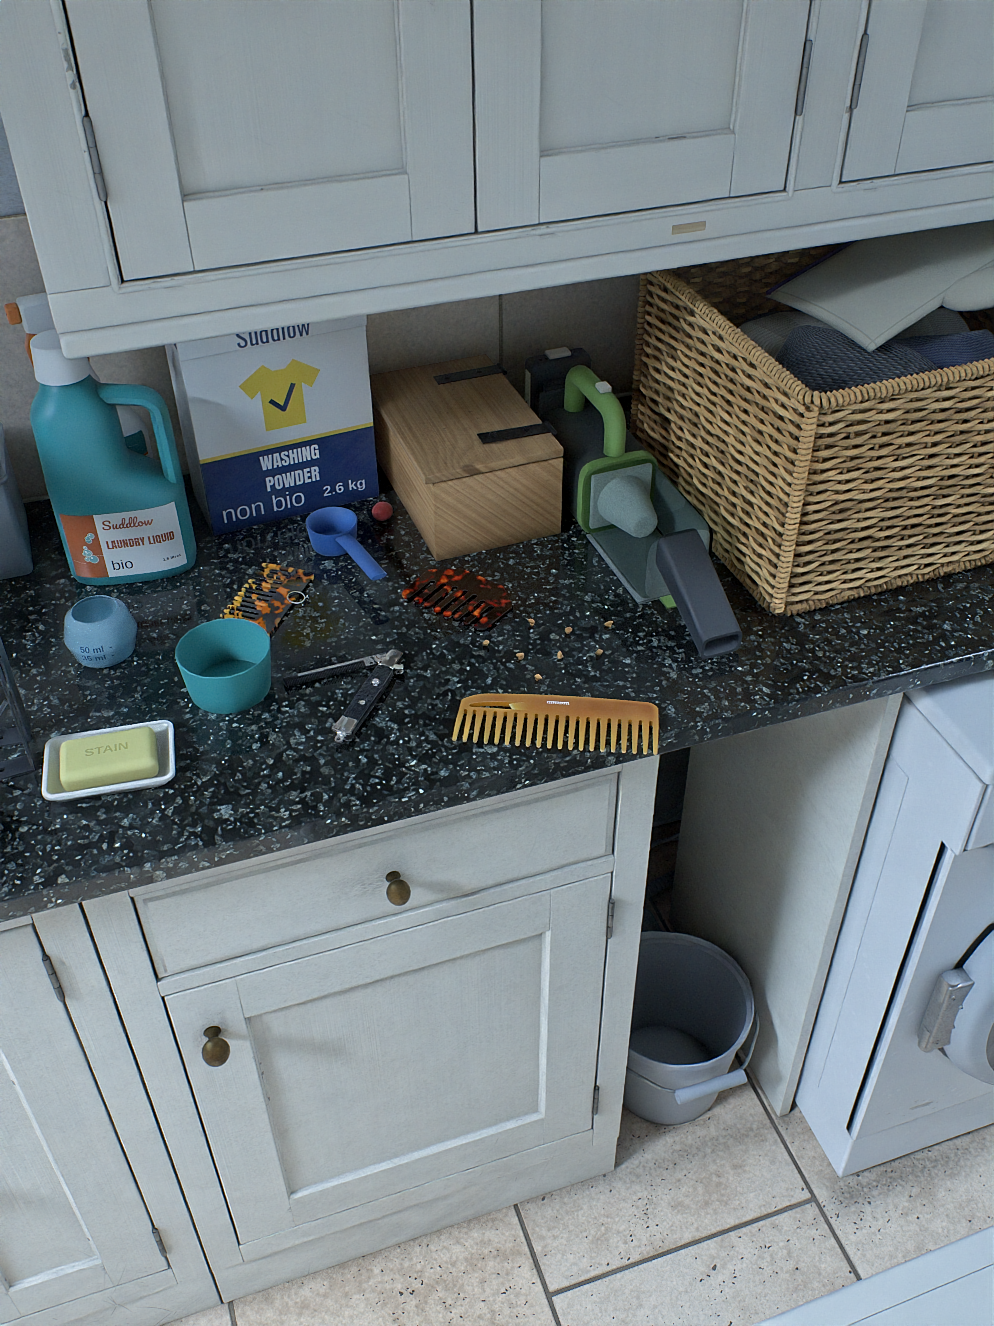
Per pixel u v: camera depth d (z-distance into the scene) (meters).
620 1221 1.716
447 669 1.229
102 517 1.280
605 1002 1.479
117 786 1.085
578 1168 1.731
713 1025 1.884
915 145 1.195
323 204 1.043
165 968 1.185
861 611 1.295
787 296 1.375
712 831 1.837
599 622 1.284
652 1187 1.753
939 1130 1.747
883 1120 1.656
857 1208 1.728
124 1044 1.233
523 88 1.038
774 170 1.161
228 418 1.329
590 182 1.109
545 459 1.337
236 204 1.020
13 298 1.321
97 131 0.952
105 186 0.978
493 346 1.545
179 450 1.492
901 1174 1.765
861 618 1.286
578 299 1.544
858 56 1.117
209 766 1.128
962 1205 1.730
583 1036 1.511
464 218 1.091
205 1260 1.547
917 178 1.216
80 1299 1.504
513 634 1.270
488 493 1.337
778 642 1.257
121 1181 1.378
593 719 1.162
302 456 1.394
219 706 1.173
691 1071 1.696
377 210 1.061
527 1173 1.691
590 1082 1.586
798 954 1.643
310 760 1.133
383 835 1.173
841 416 1.142
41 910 1.035
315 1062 1.374
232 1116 1.371
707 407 1.319
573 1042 1.512
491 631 1.274
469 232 1.101
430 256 1.102
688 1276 1.659
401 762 1.130
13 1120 1.262
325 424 1.382
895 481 1.224
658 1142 1.804
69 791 1.094
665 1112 1.791
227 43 0.953
